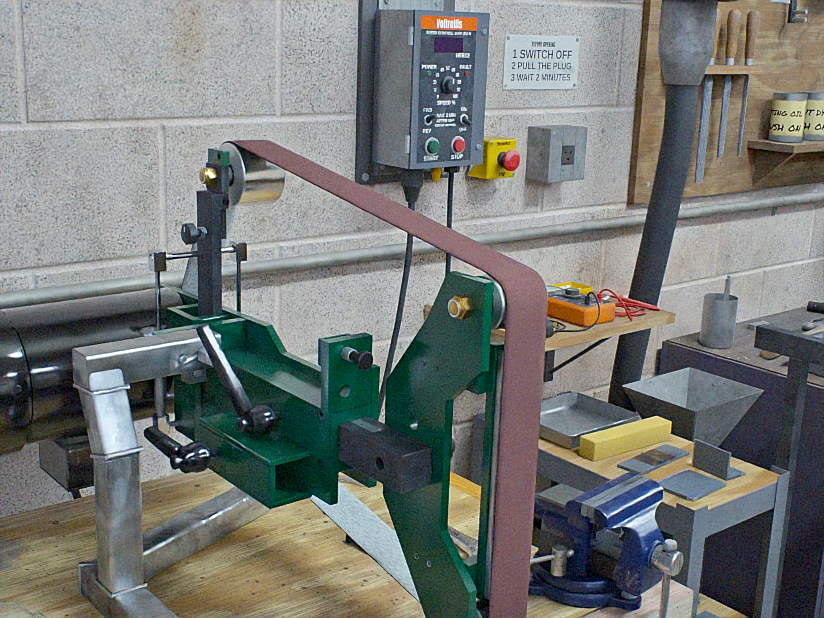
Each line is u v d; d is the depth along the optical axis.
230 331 1.240
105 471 1.094
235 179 1.269
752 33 2.354
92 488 1.653
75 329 1.264
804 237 2.787
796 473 2.233
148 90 1.574
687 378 2.313
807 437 2.202
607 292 2.333
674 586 1.264
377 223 1.897
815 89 2.638
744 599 2.376
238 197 1.269
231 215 1.384
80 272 1.567
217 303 1.287
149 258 1.256
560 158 2.062
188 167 1.641
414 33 1.702
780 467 1.898
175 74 1.595
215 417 1.166
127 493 1.110
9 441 1.219
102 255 1.583
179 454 1.116
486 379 0.971
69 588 1.214
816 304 2.736
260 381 1.150
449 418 0.996
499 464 0.979
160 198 1.624
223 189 1.259
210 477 1.522
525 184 2.104
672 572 1.160
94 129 1.535
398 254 1.898
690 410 2.062
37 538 1.327
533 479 1.014
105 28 1.514
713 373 2.361
